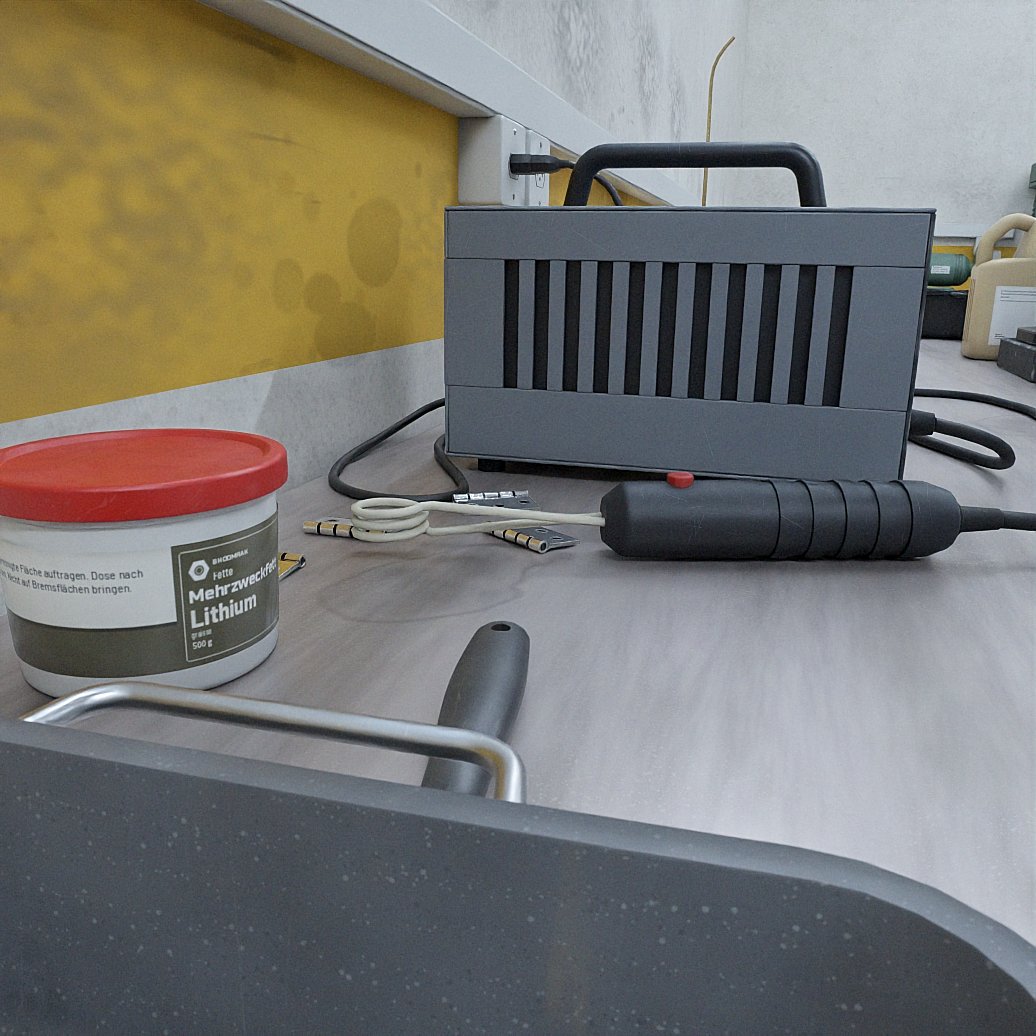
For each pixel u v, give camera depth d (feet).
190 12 1.611
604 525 1.555
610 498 1.551
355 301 2.333
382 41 2.056
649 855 0.449
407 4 2.162
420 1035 0.490
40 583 0.988
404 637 1.242
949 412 3.360
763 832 0.823
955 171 13.931
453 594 1.407
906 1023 0.408
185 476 1.025
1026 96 13.414
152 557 0.987
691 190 9.017
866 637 1.269
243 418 1.897
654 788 0.891
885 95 13.940
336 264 2.219
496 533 1.694
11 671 1.114
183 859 0.516
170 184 1.607
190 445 1.197
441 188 2.814
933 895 0.421
